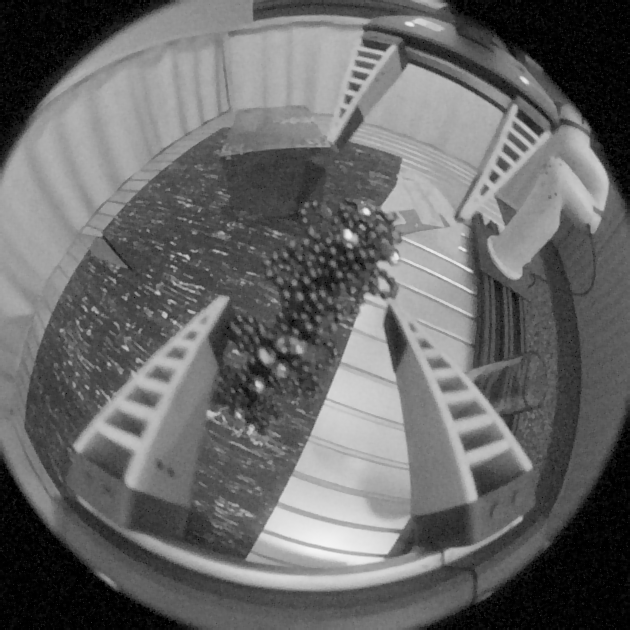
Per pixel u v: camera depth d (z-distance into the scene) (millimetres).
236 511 234
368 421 302
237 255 413
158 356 62
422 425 55
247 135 339
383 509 239
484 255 400
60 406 254
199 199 488
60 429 230
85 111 210
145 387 51
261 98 788
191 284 386
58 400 258
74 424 247
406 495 247
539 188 213
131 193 529
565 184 142
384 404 312
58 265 469
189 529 205
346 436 292
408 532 217
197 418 63
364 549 204
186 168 564
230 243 426
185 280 389
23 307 286
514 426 253
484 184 68
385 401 314
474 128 533
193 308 366
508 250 352
